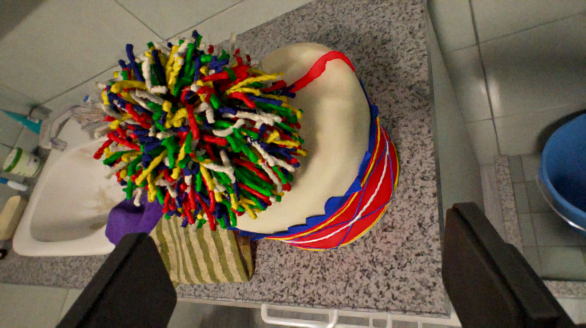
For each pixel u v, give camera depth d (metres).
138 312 0.094
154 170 0.252
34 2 0.704
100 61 0.859
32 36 0.798
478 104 0.876
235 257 0.454
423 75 0.443
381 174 0.359
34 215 0.893
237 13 0.681
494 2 0.606
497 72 0.764
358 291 0.375
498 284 0.072
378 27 0.520
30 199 0.929
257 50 0.668
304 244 0.391
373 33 0.520
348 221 0.352
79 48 0.821
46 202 0.921
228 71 0.242
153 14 0.704
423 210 0.373
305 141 0.312
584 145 0.885
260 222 0.324
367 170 0.324
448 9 0.628
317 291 0.400
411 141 0.414
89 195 0.994
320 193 0.303
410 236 0.369
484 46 0.700
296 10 0.652
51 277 0.735
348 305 0.374
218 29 0.725
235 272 0.453
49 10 0.720
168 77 0.240
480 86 0.812
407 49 0.473
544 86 0.791
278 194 0.279
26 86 0.994
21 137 1.077
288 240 0.376
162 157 0.226
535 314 0.064
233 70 0.253
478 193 1.010
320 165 0.303
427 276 0.344
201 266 0.476
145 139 0.220
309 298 0.402
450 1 0.613
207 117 0.224
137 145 0.231
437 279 0.338
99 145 0.873
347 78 0.311
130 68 0.239
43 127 0.758
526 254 0.976
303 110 0.312
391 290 0.357
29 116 1.024
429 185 0.380
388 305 0.353
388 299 0.355
